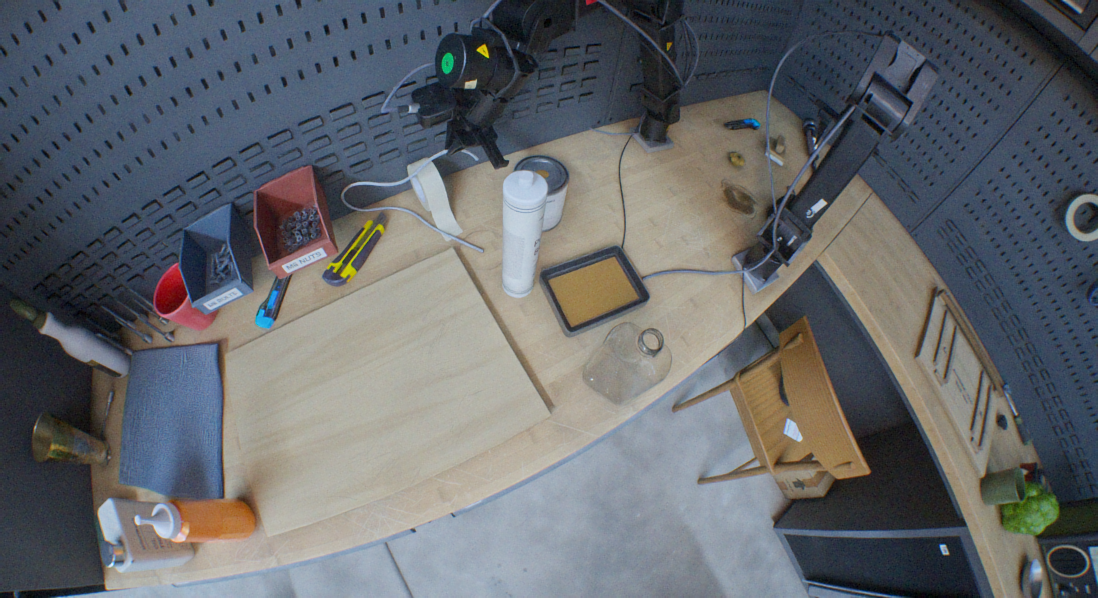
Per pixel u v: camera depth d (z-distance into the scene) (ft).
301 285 1.858
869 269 1.837
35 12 0.396
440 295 1.766
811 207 1.332
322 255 1.633
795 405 2.057
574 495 3.778
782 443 2.608
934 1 0.982
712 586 2.862
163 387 1.460
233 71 1.136
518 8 1.067
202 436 1.339
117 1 0.615
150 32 0.789
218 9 0.905
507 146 2.318
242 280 1.475
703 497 3.583
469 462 1.382
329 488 1.251
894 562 1.251
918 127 1.628
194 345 1.612
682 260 1.913
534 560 3.337
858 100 0.907
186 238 1.495
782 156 2.390
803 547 2.474
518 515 3.667
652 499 3.660
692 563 3.099
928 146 1.589
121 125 0.950
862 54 1.882
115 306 1.518
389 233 2.041
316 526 1.186
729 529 3.273
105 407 1.337
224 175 1.470
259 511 1.152
